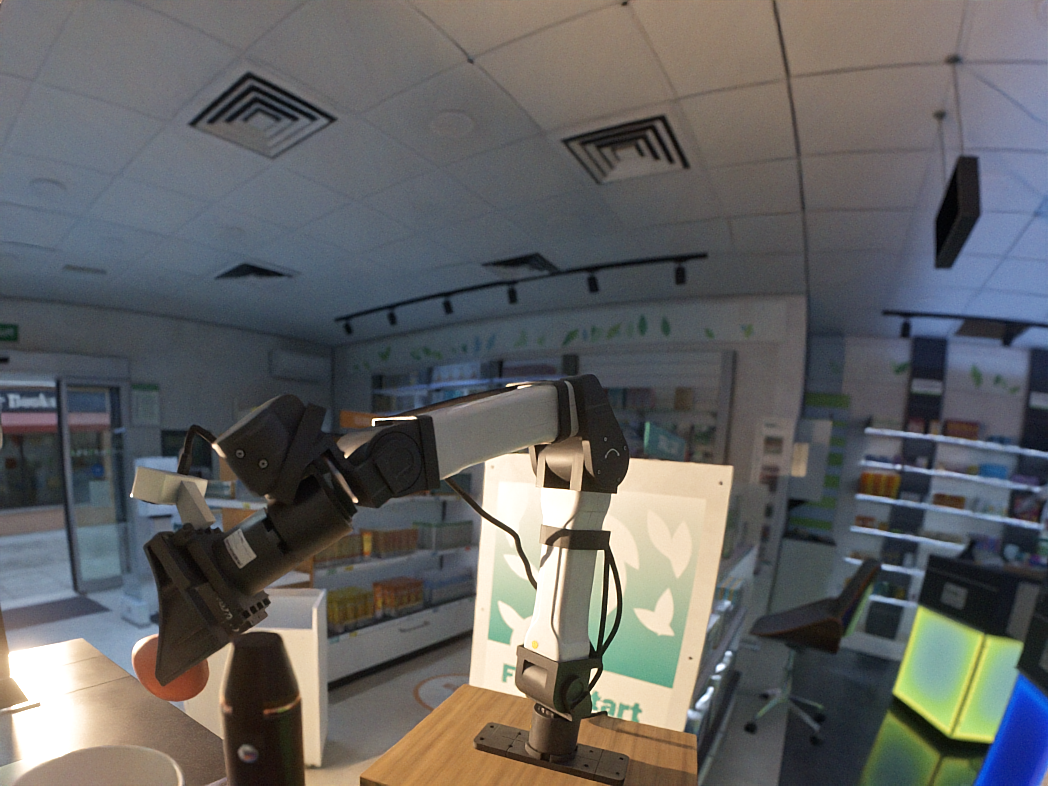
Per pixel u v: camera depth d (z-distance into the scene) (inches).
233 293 170.78
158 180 90.76
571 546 21.14
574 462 20.09
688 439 151.91
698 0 38.70
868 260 93.06
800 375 131.07
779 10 36.22
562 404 18.26
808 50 40.93
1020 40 23.41
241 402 229.11
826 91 47.15
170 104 66.04
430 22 50.04
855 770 78.22
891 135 50.60
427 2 46.38
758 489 82.12
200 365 209.33
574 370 176.86
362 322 212.62
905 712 99.98
